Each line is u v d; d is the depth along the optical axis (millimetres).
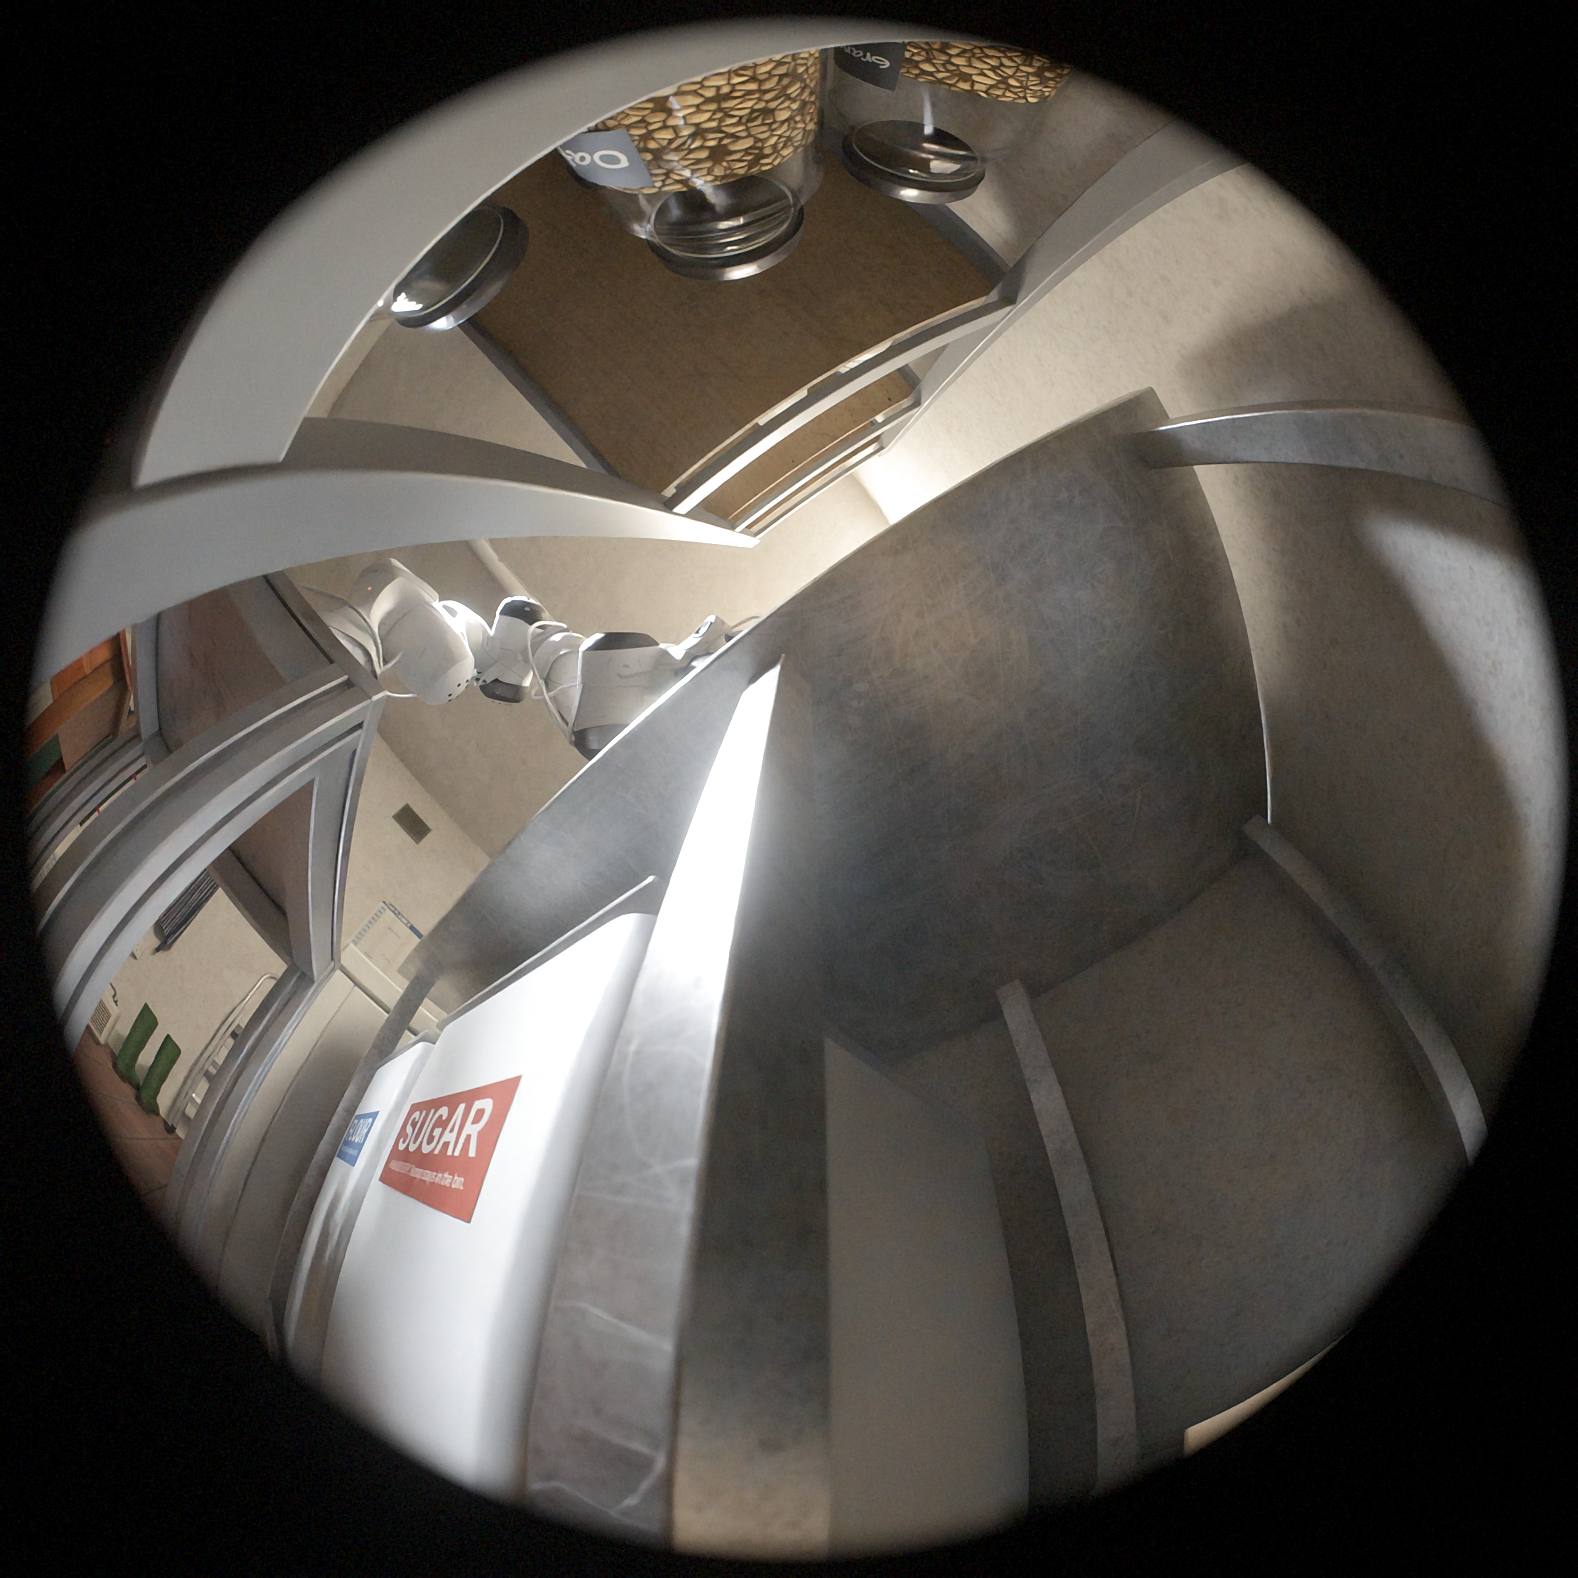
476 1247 77
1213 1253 157
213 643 163
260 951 1067
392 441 79
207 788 89
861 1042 589
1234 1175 209
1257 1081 264
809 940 127
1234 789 399
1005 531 302
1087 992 510
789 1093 81
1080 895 465
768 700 254
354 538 84
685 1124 63
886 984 528
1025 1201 350
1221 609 309
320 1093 374
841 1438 53
